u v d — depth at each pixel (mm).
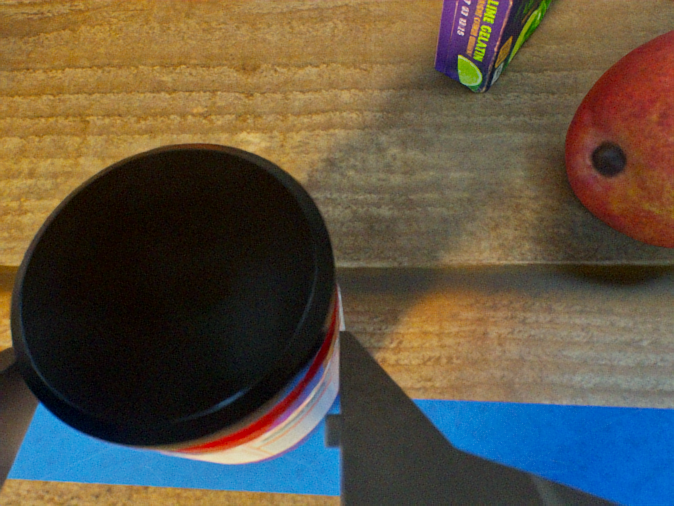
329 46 230
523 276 178
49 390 89
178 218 102
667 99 131
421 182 196
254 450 120
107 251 100
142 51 235
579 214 187
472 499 64
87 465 158
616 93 141
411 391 163
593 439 154
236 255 98
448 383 163
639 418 155
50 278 98
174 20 243
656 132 132
